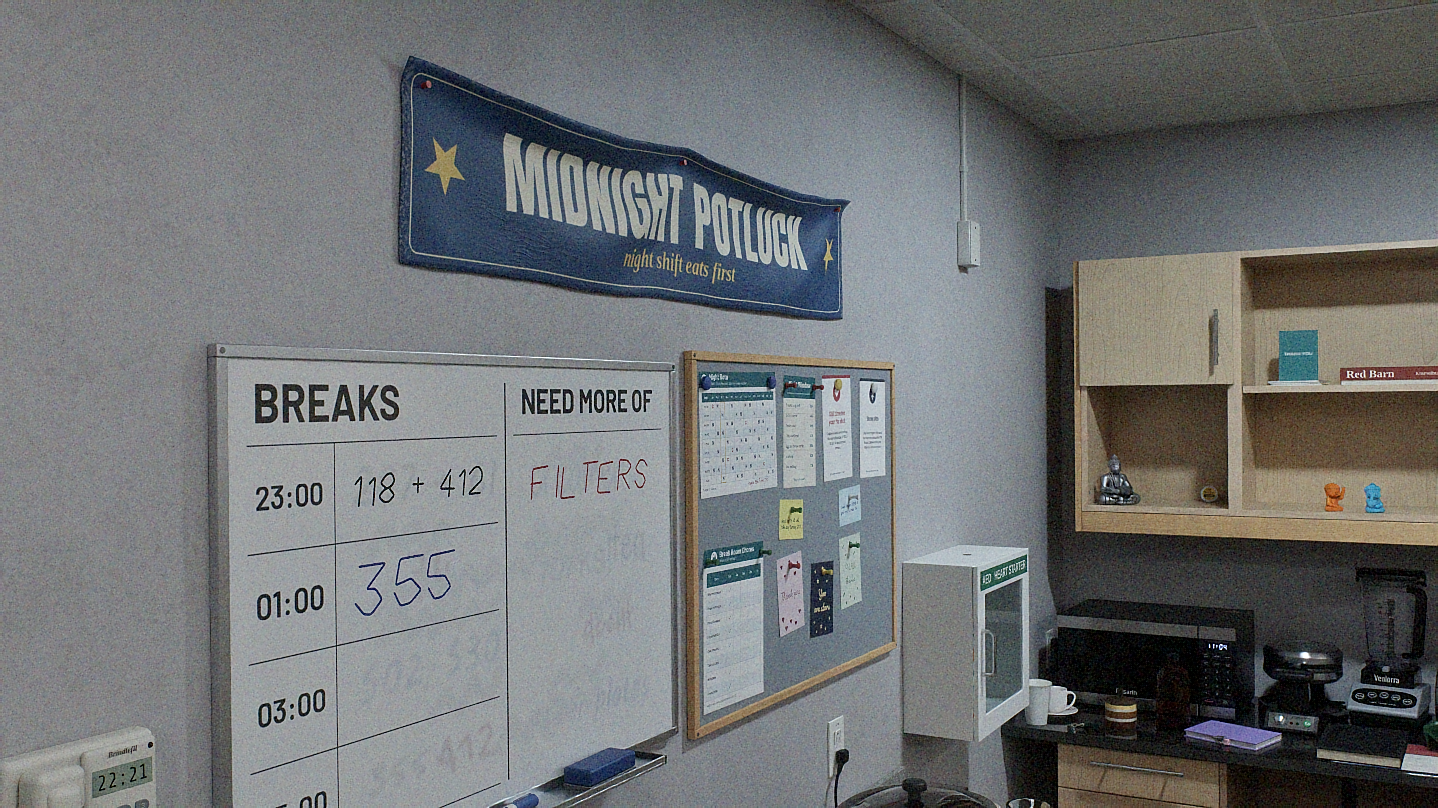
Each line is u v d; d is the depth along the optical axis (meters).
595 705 1.863
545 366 1.761
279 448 1.362
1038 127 3.969
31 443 1.133
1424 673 3.646
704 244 2.150
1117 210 4.082
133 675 1.220
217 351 1.289
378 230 1.508
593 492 1.863
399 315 1.537
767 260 2.358
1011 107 3.697
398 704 1.513
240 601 1.315
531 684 1.733
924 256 3.088
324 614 1.414
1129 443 4.056
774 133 2.402
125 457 1.215
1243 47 3.077
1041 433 3.968
